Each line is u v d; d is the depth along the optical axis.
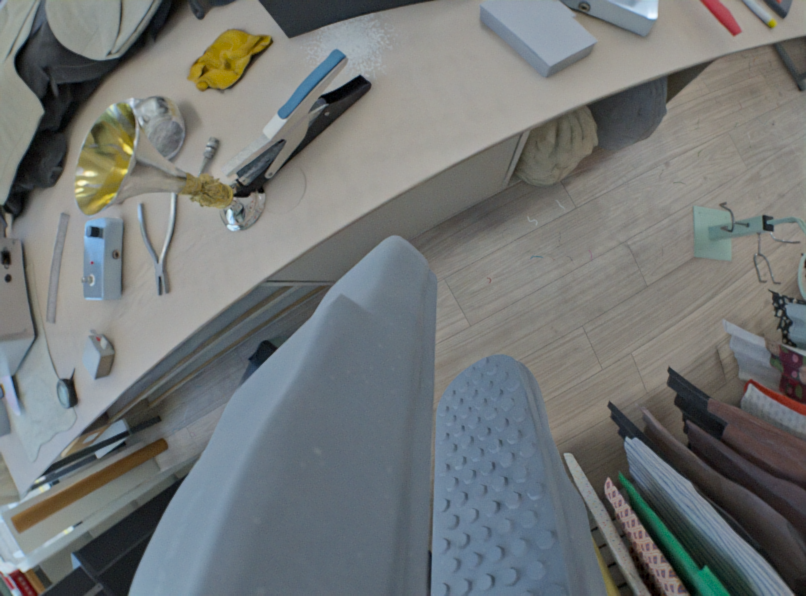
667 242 1.059
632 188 1.056
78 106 0.343
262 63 0.311
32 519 0.515
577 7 0.265
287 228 0.323
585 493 0.748
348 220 0.317
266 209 0.324
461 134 0.301
